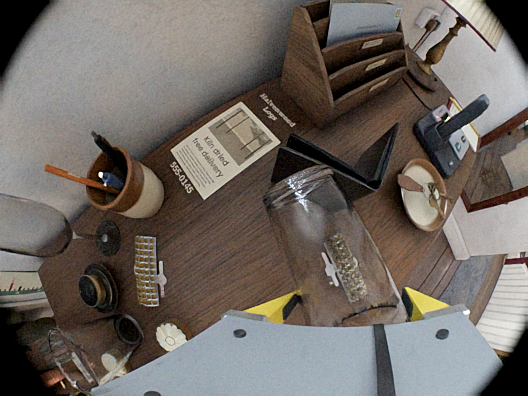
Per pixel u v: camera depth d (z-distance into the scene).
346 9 0.172
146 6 0.111
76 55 0.099
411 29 0.433
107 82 0.157
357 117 0.328
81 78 0.124
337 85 0.262
